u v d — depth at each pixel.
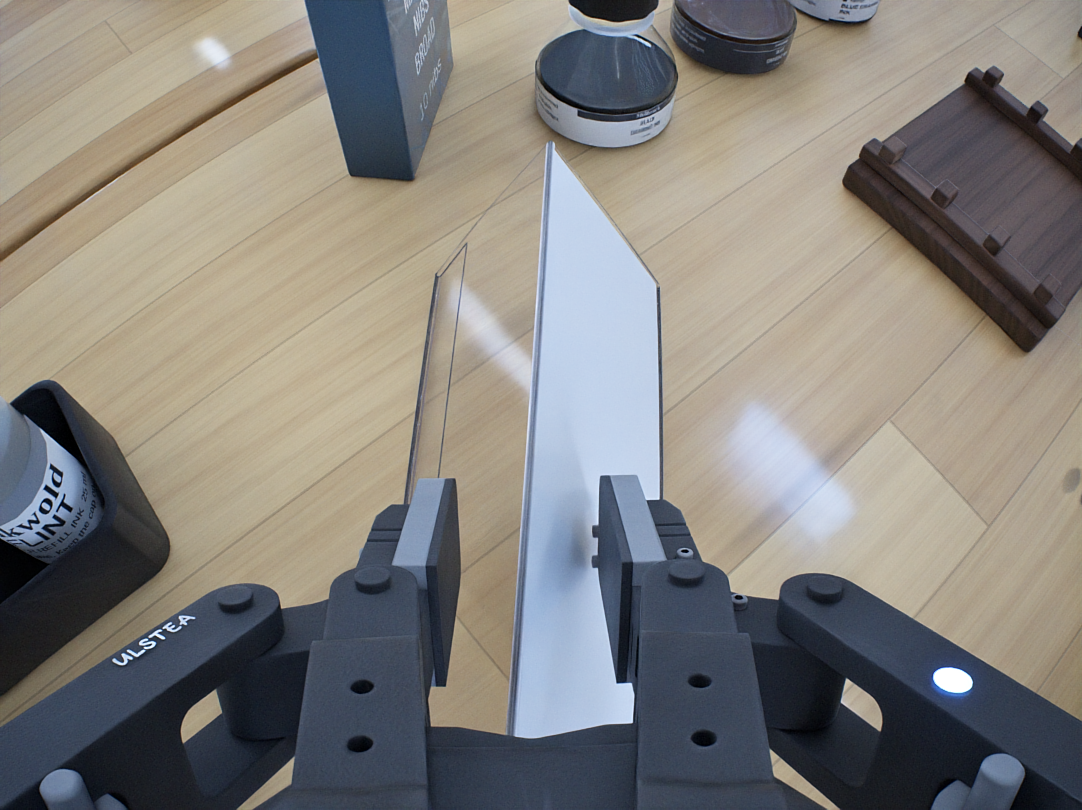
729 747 0.067
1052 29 0.290
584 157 0.245
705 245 0.229
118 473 0.180
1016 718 0.071
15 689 0.177
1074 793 0.059
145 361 0.218
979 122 0.242
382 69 0.199
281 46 0.276
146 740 0.080
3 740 0.071
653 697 0.074
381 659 0.082
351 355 0.216
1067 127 0.258
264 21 0.285
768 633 0.101
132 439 0.207
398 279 0.226
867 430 0.203
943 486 0.196
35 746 0.071
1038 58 0.278
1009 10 0.293
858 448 0.201
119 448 0.201
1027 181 0.231
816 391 0.208
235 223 0.238
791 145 0.247
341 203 0.239
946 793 0.071
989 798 0.064
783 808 0.055
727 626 0.094
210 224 0.238
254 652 0.097
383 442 0.205
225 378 0.214
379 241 0.232
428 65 0.232
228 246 0.234
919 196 0.220
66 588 0.163
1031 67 0.274
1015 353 0.213
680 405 0.208
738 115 0.253
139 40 0.286
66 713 0.077
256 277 0.228
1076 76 0.274
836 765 0.094
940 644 0.086
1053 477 0.196
